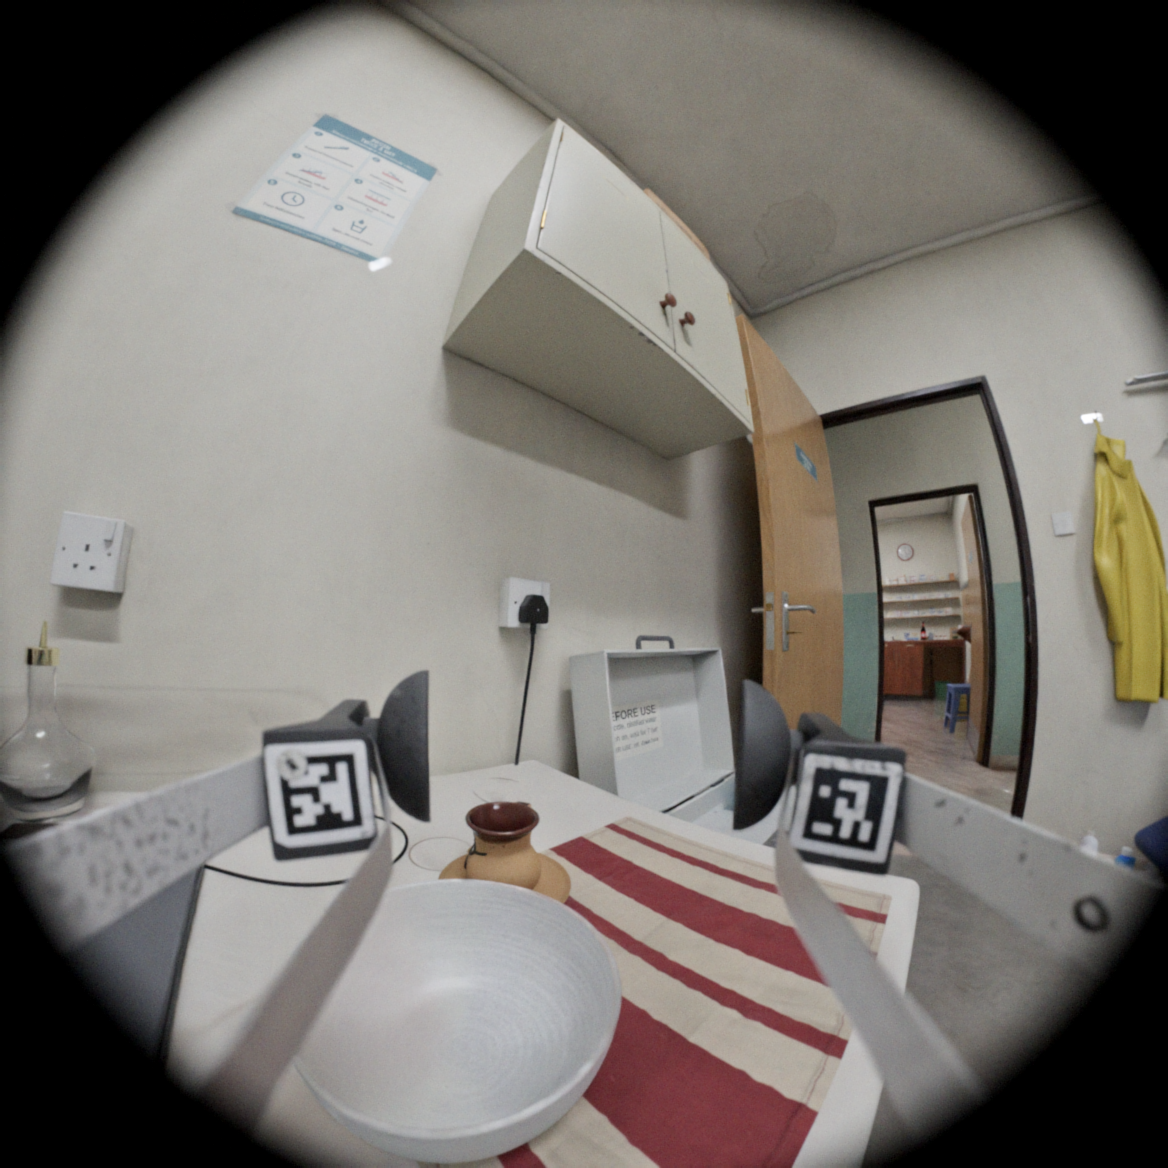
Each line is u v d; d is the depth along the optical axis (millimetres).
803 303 1636
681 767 845
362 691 482
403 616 535
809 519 1192
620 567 875
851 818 52
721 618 1199
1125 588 586
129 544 268
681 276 697
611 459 881
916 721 3210
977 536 2007
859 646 2524
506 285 456
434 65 494
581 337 575
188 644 322
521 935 171
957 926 620
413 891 170
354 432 488
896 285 1241
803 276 1516
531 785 519
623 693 771
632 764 739
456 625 595
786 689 942
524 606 624
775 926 207
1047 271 689
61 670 199
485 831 241
